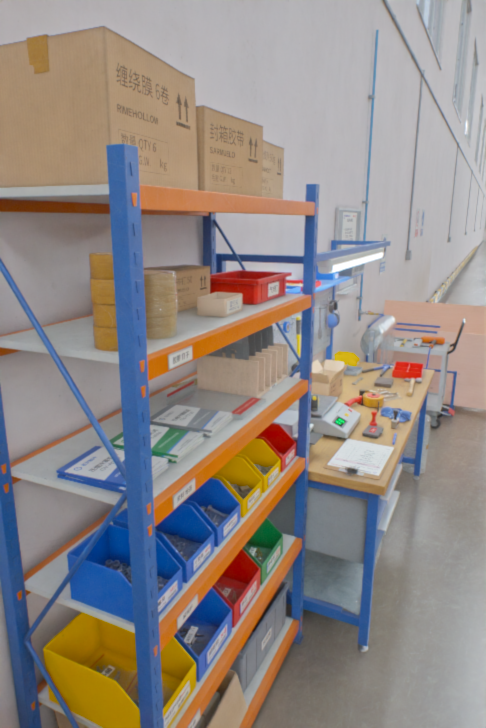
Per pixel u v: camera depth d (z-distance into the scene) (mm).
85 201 1302
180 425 1474
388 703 2002
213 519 1584
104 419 1581
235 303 1501
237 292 1667
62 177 1007
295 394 1857
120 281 939
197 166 1248
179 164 1176
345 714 1957
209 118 1256
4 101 1020
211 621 1685
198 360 1819
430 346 4574
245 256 2057
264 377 1790
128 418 1006
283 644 2128
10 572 1291
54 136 993
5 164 1053
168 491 1161
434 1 6961
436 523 3195
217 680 1504
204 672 1504
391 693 2044
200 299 1457
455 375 4849
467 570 2766
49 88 971
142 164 1046
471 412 5054
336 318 3558
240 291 1662
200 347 1191
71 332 1244
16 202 1194
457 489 3601
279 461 1893
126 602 1204
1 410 1211
